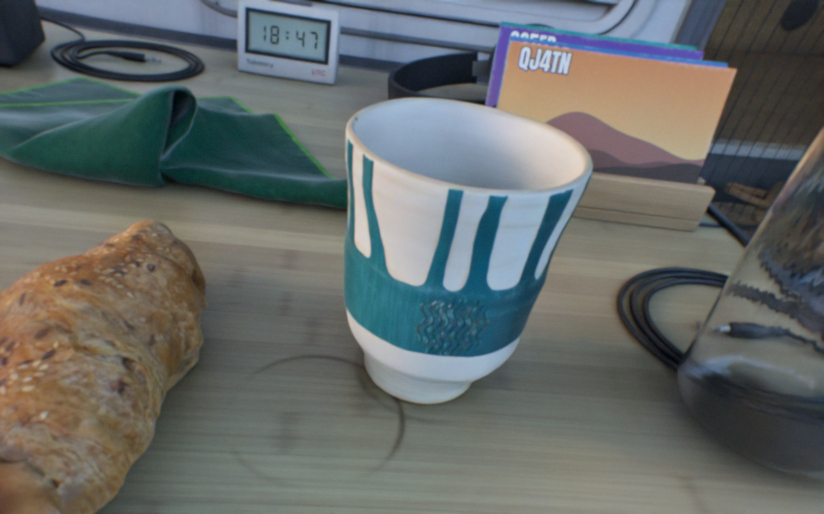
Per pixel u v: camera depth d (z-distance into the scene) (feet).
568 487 0.668
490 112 0.715
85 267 0.625
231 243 0.999
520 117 0.702
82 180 1.109
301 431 0.682
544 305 0.972
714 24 2.170
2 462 0.493
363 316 0.662
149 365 0.593
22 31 1.548
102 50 1.784
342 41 2.162
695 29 2.184
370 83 1.916
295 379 0.750
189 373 0.735
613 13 2.107
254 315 0.847
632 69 1.188
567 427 0.746
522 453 0.700
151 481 0.604
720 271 1.153
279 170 1.248
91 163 1.064
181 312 0.657
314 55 1.791
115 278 0.621
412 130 0.717
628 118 1.222
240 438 0.662
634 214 1.265
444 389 0.718
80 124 1.088
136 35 1.970
